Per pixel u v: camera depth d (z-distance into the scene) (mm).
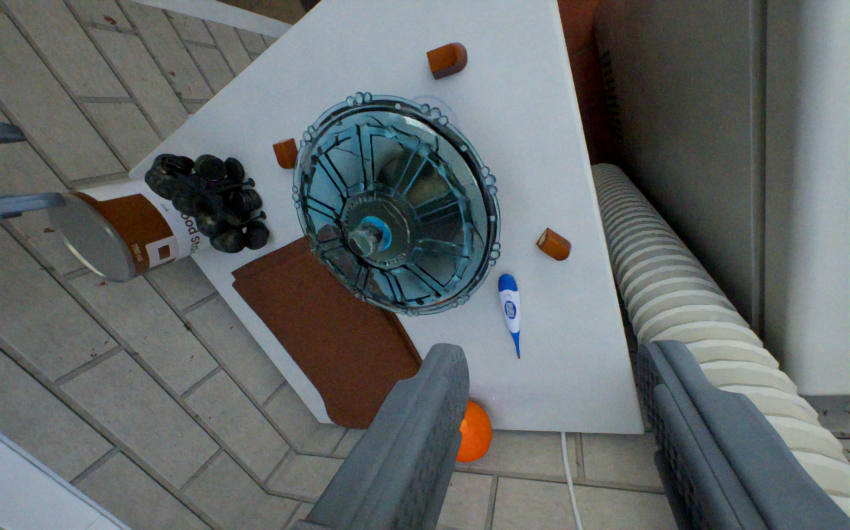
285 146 311
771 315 285
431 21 231
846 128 190
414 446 73
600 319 307
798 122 202
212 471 477
